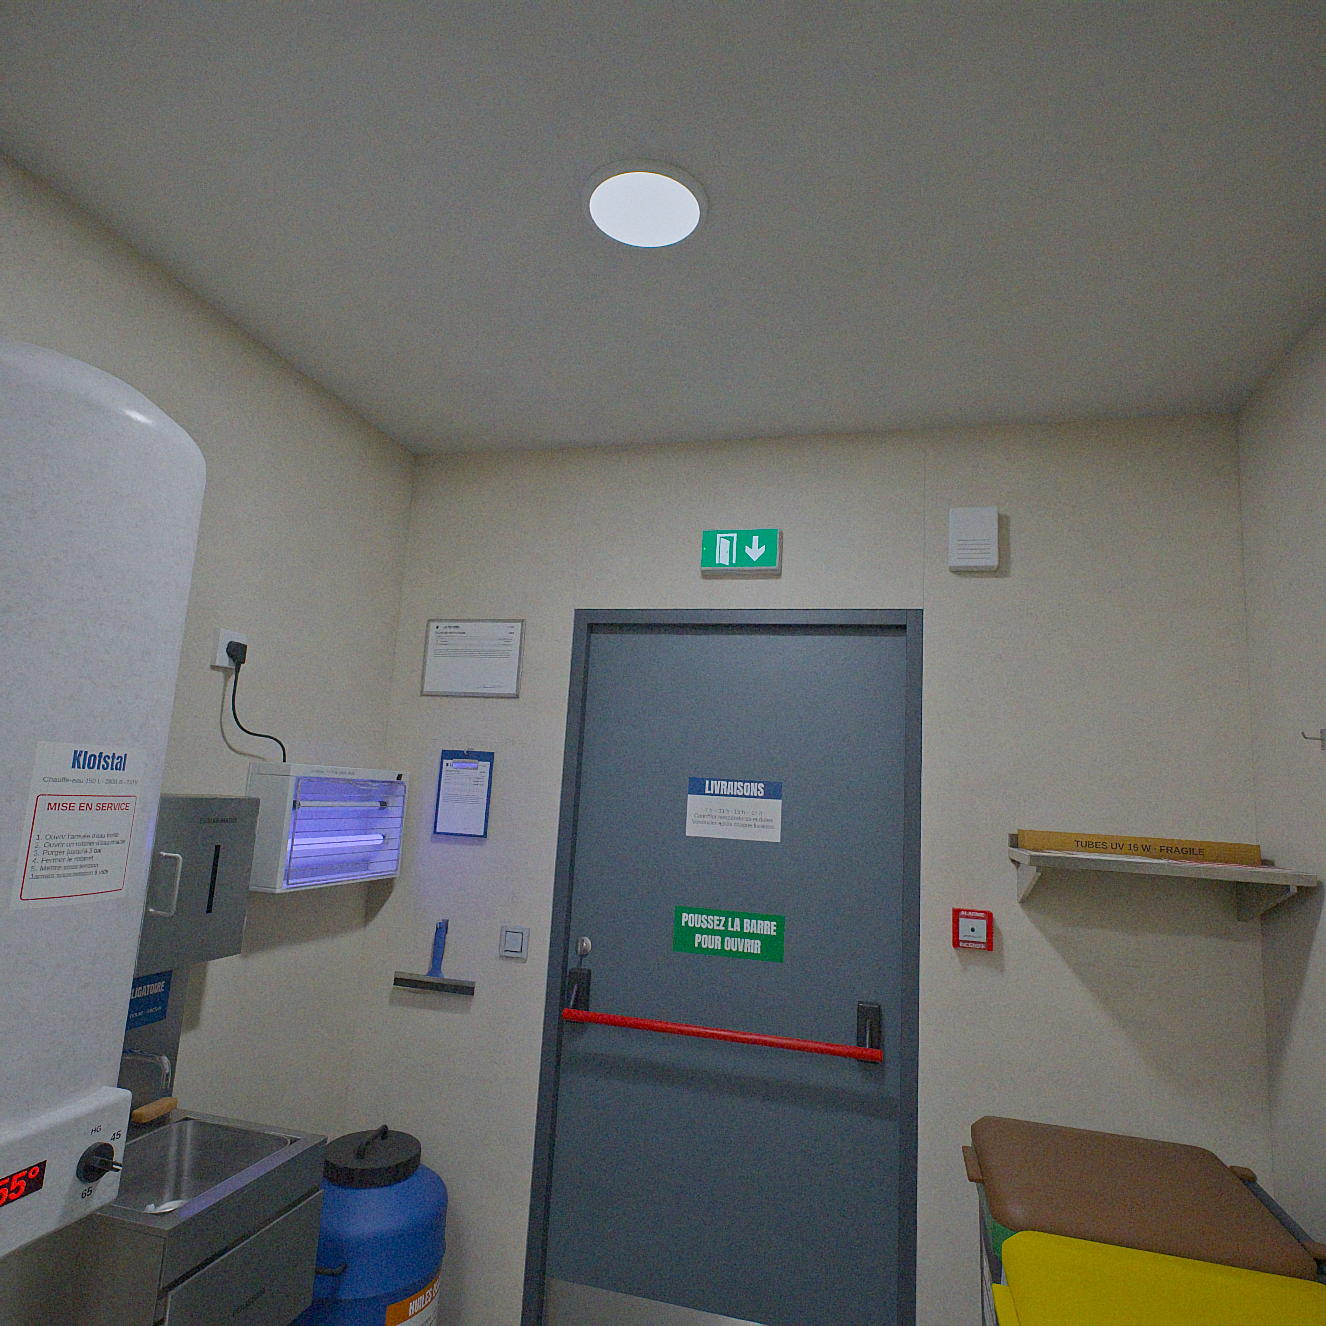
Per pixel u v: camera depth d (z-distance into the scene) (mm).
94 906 1105
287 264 1739
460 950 2419
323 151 1417
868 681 2299
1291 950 1791
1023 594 2186
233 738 1993
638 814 2402
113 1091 1129
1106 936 2013
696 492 2462
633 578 2469
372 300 1852
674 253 1630
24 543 1041
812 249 1594
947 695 2194
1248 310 1705
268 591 2097
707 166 1400
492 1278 2249
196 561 1879
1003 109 1253
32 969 1030
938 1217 2008
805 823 2281
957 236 1535
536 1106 2293
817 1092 2166
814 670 2341
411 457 2706
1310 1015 1707
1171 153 1317
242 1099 2041
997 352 1913
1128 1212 1491
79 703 1082
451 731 2538
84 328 1613
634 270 1690
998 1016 2044
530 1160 2273
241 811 1860
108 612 1117
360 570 2457
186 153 1441
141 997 1744
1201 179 1366
